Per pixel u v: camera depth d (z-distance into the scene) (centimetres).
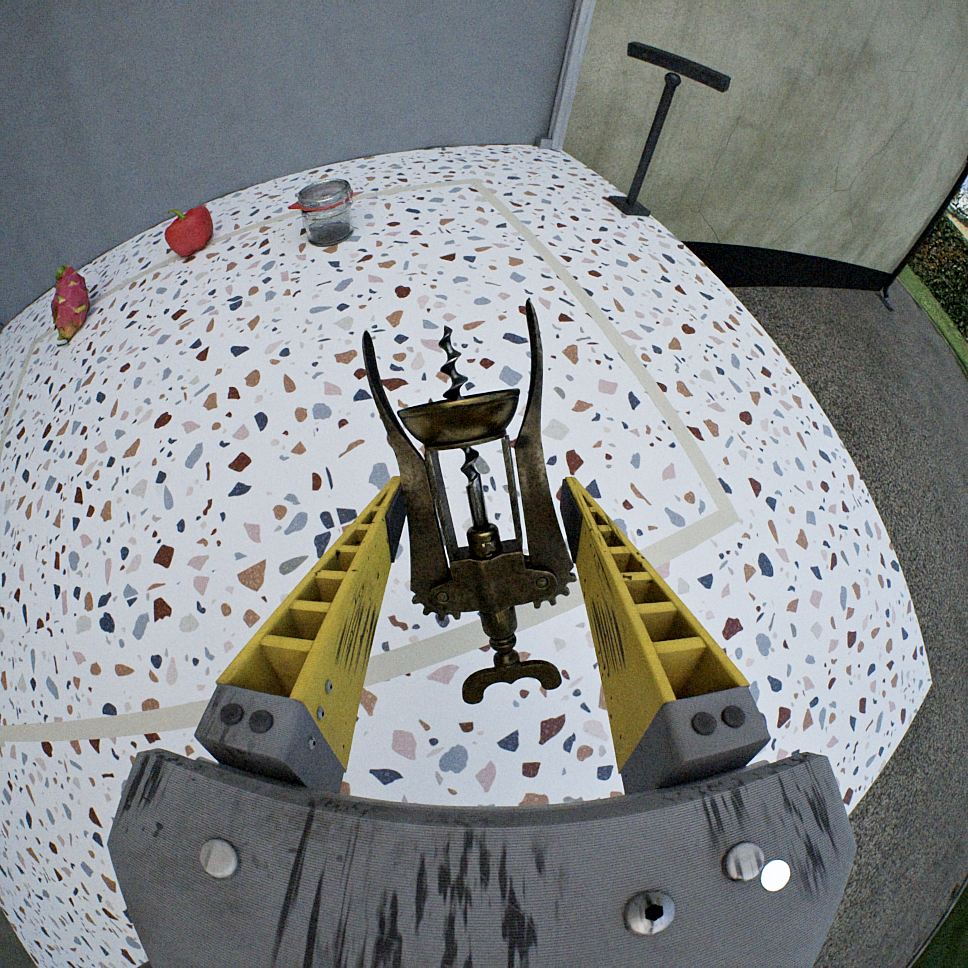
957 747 70.4
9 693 17.6
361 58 42.0
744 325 49.1
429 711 26.3
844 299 211.1
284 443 34.1
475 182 58.7
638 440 37.7
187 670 24.8
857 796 21.8
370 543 10.7
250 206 53.1
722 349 45.6
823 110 68.2
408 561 30.9
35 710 18.3
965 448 172.2
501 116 63.5
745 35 45.0
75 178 30.8
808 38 37.8
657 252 54.2
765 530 35.0
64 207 33.7
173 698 23.5
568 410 38.3
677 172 99.7
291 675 7.3
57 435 31.5
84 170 30.9
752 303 172.1
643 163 50.8
